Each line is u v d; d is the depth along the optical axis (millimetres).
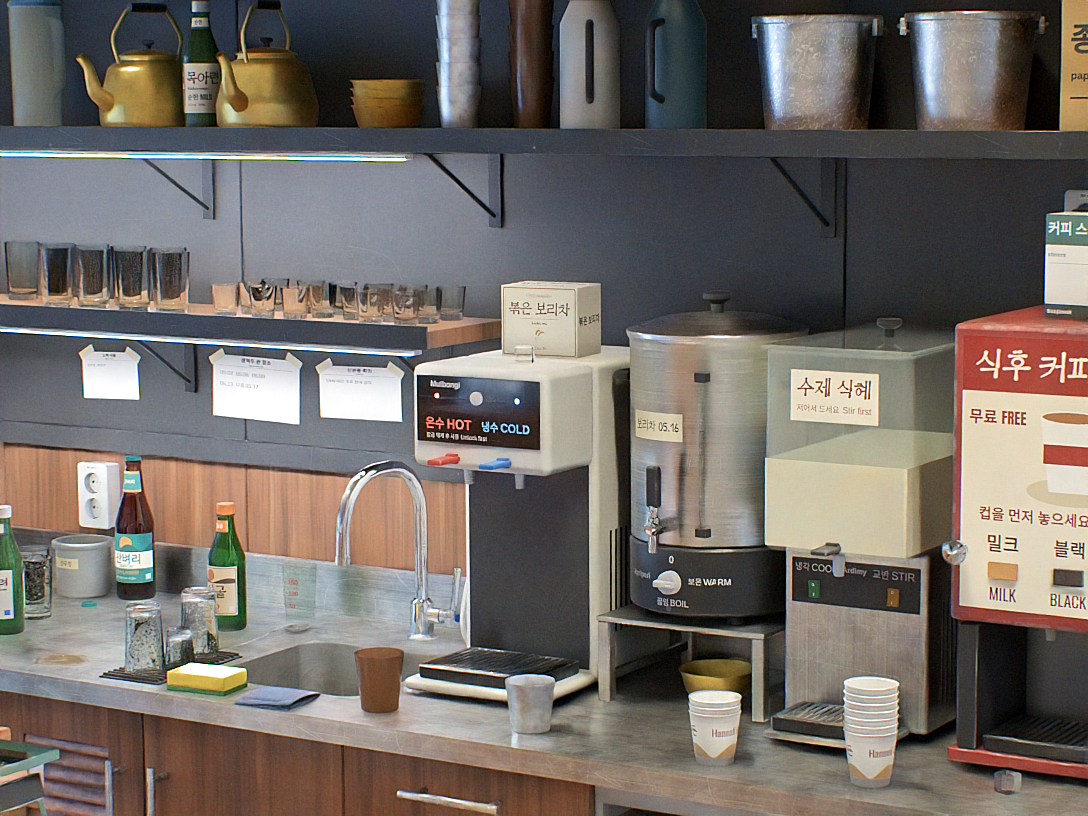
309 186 4374
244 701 3775
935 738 3569
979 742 3399
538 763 3513
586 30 3811
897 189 3807
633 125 4030
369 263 4326
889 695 3301
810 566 3582
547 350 3876
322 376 4403
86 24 4594
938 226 3779
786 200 3905
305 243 4392
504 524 3915
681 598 3691
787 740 3562
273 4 4214
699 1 3944
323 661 4211
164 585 4625
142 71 4293
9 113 4714
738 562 3671
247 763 3824
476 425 3753
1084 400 3252
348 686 4197
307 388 4425
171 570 4612
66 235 4675
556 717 3699
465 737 3588
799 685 3615
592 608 3853
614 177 4058
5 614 4265
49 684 3977
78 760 4012
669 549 3693
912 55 3577
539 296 3870
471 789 3614
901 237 3812
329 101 4332
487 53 4157
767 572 3688
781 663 3981
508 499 3906
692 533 3674
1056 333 3263
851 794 3290
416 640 4209
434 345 4012
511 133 3840
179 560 4599
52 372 4730
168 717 3896
